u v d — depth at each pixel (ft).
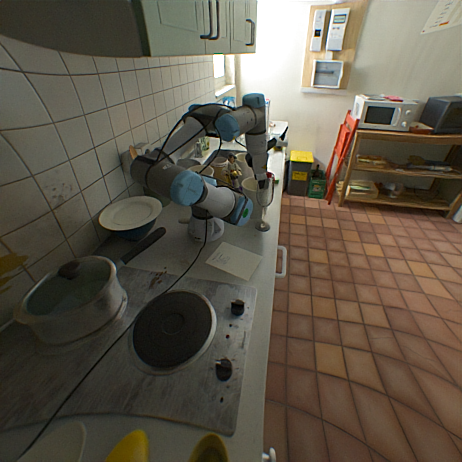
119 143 2.793
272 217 3.095
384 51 7.347
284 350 4.457
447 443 3.863
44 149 1.924
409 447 3.735
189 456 1.337
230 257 2.478
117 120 2.714
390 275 6.010
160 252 2.533
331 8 7.019
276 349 4.471
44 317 1.551
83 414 1.480
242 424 1.397
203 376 1.556
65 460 1.380
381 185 9.102
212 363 1.621
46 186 1.966
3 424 1.536
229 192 2.174
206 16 2.238
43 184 1.942
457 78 7.477
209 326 1.807
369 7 6.948
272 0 7.192
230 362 1.570
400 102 6.884
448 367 4.474
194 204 1.795
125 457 1.214
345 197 8.525
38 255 1.980
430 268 6.237
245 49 4.208
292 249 6.766
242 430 1.382
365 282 5.822
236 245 2.638
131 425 1.423
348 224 7.799
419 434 3.834
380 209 8.577
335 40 7.194
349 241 7.096
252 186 3.145
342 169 9.474
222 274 2.296
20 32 1.519
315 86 7.850
